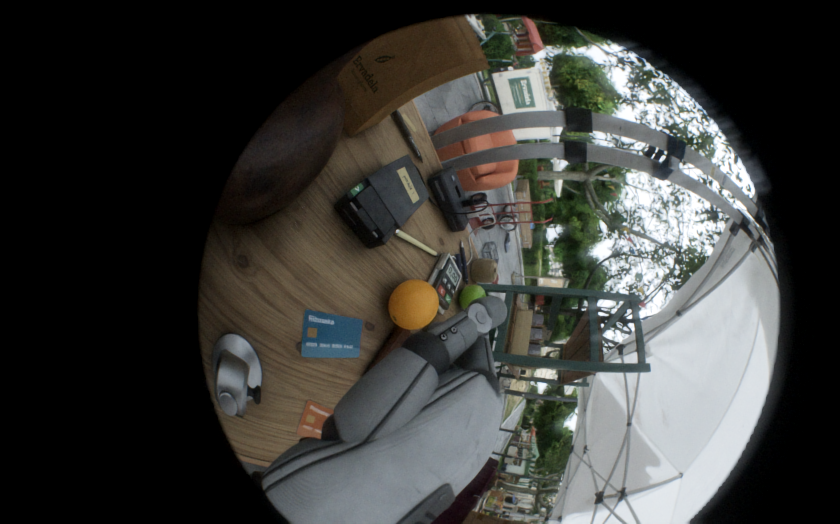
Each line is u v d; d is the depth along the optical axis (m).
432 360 0.056
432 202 0.287
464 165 0.345
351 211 0.121
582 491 1.233
